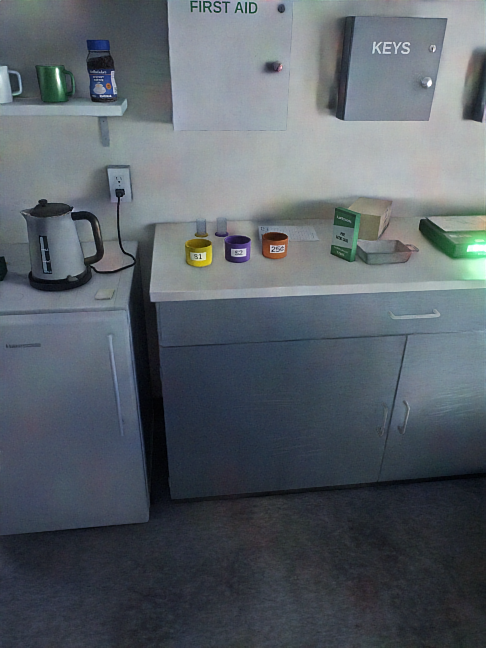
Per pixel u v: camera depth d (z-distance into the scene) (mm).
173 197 1832
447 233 1664
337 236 1578
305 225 1867
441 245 1660
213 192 1841
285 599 1561
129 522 1735
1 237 1826
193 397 1570
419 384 1656
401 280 1457
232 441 1677
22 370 1392
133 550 1701
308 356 1547
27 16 1515
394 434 1753
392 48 1595
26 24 1525
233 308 1434
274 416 1647
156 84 1647
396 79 1642
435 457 1834
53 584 1592
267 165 1817
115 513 1705
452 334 1573
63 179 1755
